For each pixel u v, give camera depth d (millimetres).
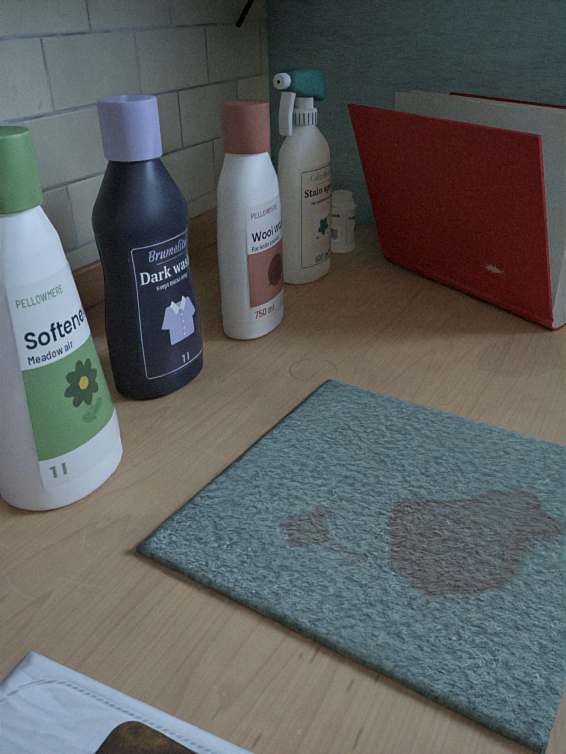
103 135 547
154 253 577
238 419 603
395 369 678
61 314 459
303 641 393
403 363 688
